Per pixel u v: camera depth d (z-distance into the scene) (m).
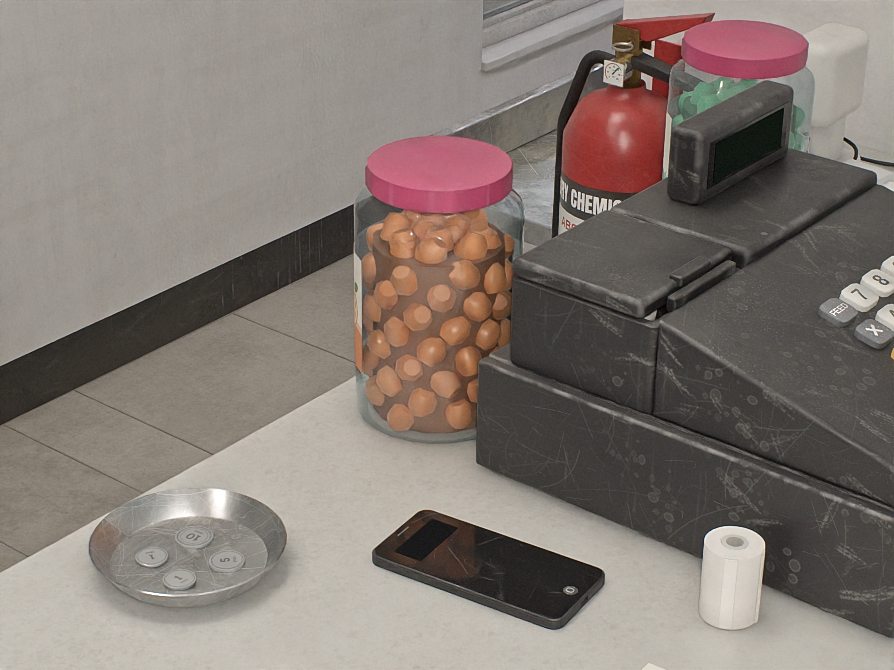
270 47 3.624
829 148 1.976
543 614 1.300
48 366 3.416
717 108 1.496
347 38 3.791
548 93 2.894
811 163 1.559
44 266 3.338
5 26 3.116
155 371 3.547
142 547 1.375
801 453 1.290
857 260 1.445
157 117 3.446
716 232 1.437
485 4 5.494
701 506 1.348
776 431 1.297
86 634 1.289
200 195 3.594
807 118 1.948
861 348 1.351
